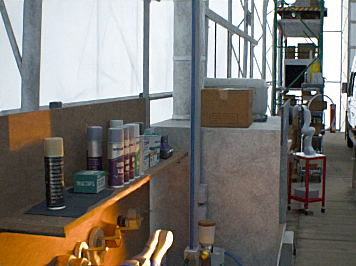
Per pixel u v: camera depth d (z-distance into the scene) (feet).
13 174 6.257
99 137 7.953
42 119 6.930
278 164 11.427
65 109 7.589
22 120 6.435
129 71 14.694
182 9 13.265
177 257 11.993
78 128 8.038
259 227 11.590
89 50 11.972
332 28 77.428
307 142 31.072
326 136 71.695
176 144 11.837
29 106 7.338
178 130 11.809
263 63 43.145
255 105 14.047
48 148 6.356
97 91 12.508
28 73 7.305
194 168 11.320
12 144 6.223
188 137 11.775
